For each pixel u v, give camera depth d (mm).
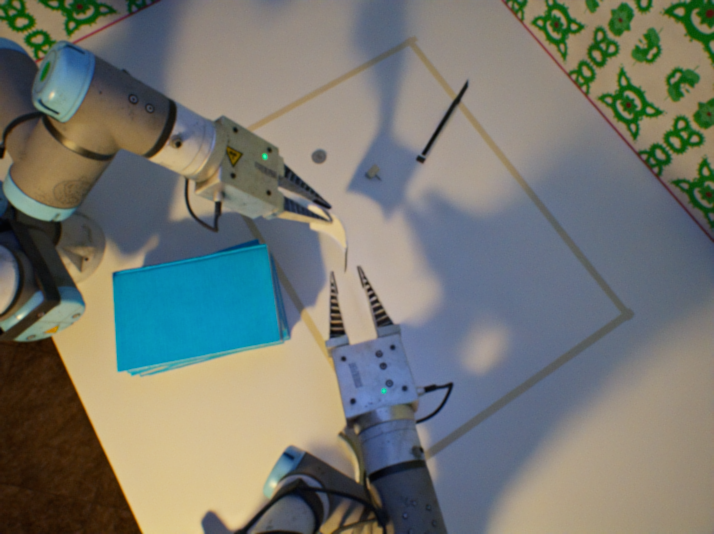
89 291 738
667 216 758
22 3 754
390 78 830
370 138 800
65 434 1443
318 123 809
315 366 704
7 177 428
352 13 866
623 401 686
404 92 822
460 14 863
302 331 718
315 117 812
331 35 854
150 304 639
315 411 688
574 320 717
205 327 630
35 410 1462
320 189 777
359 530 487
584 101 814
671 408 683
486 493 657
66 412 1460
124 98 396
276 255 749
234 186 485
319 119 811
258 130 807
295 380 699
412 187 776
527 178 778
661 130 718
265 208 533
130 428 685
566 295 727
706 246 745
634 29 665
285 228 761
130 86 402
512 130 801
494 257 744
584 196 769
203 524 651
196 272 650
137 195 778
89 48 853
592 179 776
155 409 691
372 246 751
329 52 845
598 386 692
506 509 652
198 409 690
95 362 709
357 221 762
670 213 760
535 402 687
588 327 714
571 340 710
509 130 801
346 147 796
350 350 525
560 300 725
